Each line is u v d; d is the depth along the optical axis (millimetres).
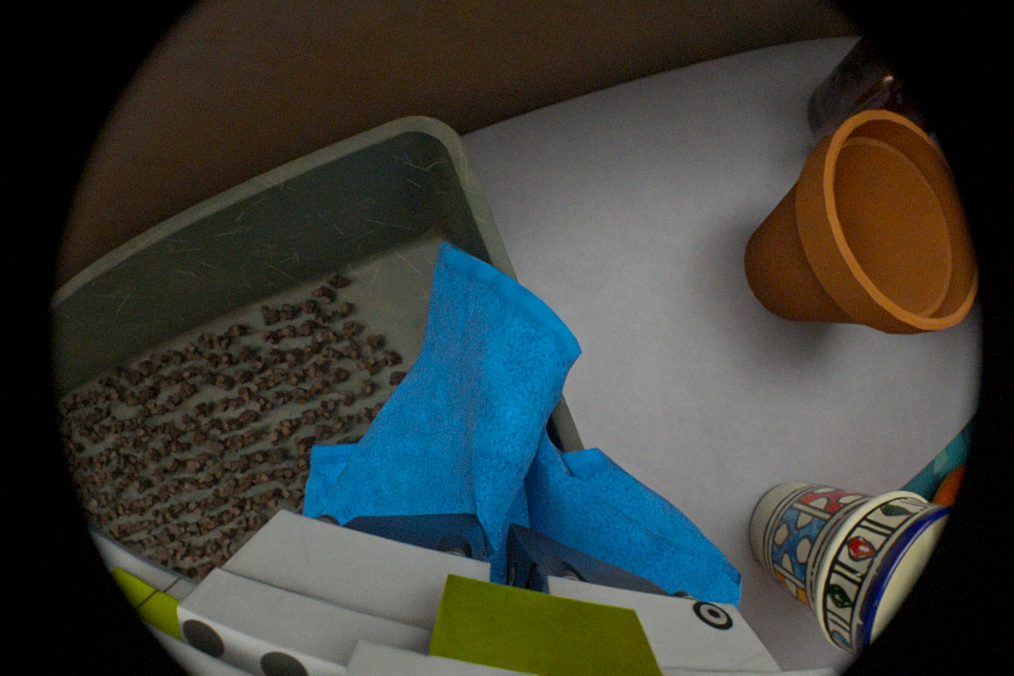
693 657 62
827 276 170
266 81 170
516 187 263
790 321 255
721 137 268
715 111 270
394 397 208
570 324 254
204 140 185
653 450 246
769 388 250
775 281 222
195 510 229
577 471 152
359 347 248
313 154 171
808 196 170
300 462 229
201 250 186
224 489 238
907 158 182
